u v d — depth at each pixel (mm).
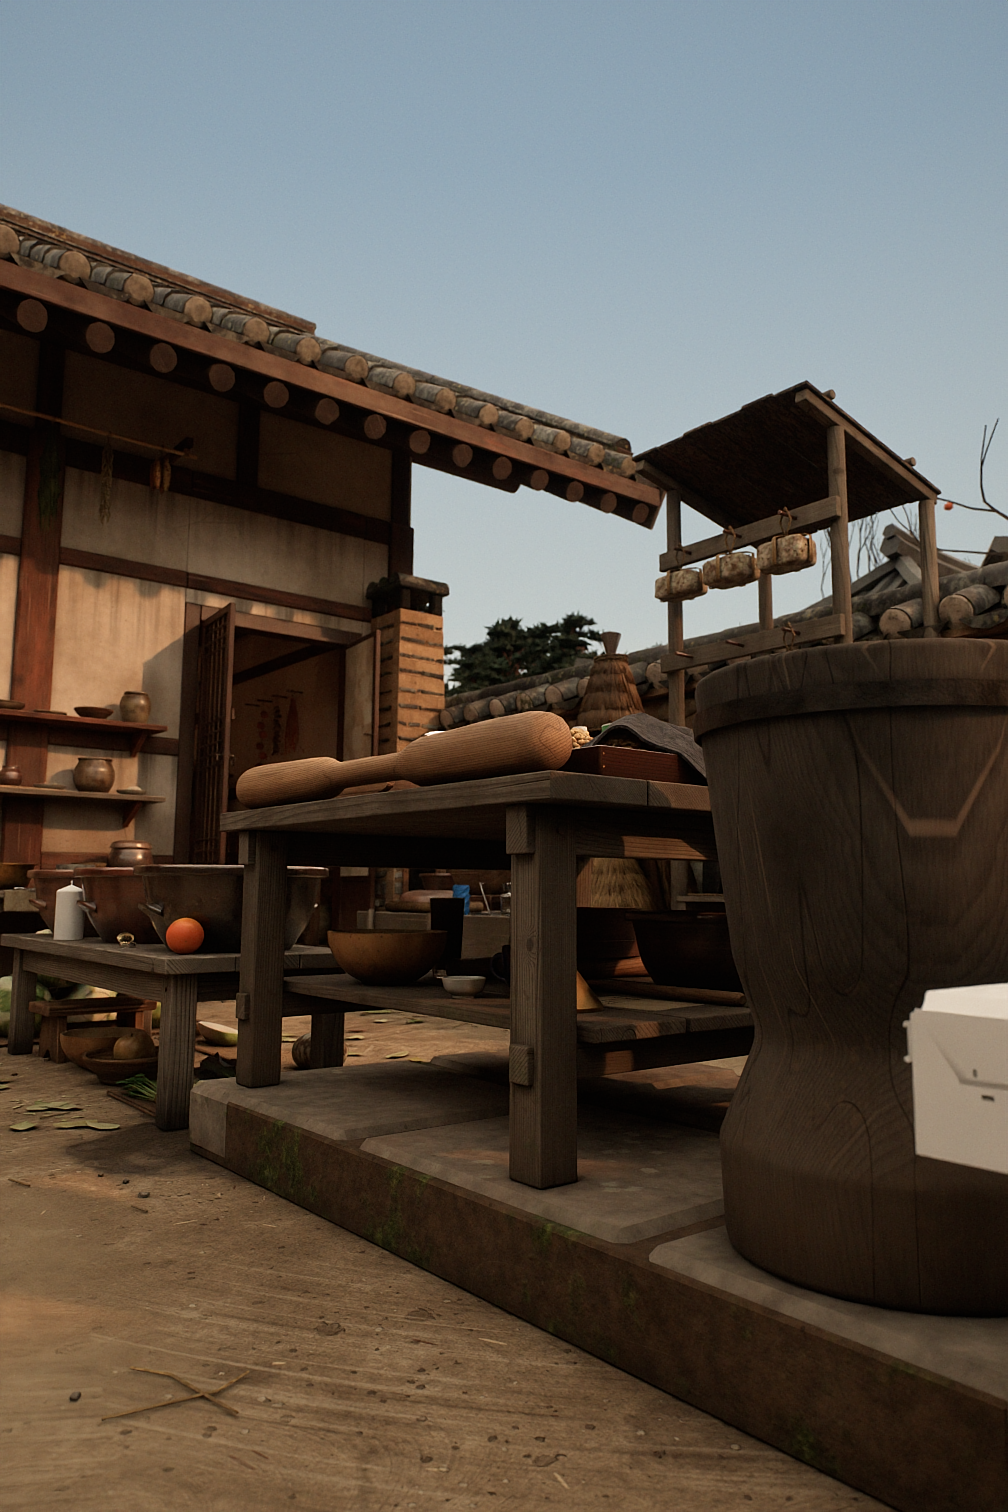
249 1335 1085
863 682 901
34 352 5418
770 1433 872
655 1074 1969
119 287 4460
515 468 5966
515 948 1266
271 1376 993
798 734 939
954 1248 848
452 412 5468
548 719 1262
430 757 1406
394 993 1640
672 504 4060
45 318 4251
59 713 5118
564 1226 1106
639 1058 1328
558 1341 1076
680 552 3959
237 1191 1603
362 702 6060
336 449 6506
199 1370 1005
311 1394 959
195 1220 1460
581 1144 1417
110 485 5216
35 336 5416
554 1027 1231
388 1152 1389
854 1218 874
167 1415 918
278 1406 936
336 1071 1976
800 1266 903
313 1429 896
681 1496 801
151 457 5755
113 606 5519
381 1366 1016
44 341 5431
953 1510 749
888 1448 791
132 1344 1061
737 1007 1475
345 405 5388
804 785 937
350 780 1613
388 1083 1856
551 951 1239
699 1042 1400
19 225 8722
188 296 4619
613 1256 1029
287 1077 1908
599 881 4294
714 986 1640
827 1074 931
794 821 944
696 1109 1652
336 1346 1060
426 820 1577
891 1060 908
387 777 1536
